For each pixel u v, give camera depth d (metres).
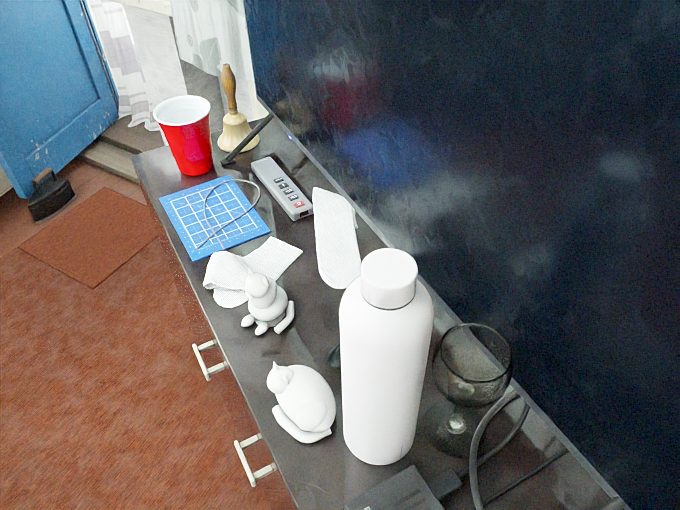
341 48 0.662
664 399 0.404
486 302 0.576
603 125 0.365
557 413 0.533
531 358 0.539
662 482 0.438
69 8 2.012
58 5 1.975
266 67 0.932
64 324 1.652
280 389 0.631
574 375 0.488
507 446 0.612
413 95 0.558
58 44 2.010
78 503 1.272
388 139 0.639
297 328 0.736
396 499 0.548
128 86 2.263
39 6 1.897
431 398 0.657
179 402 1.456
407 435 0.570
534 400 0.561
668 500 0.439
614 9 0.329
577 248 0.428
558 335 0.488
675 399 0.395
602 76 0.353
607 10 0.333
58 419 1.426
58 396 1.475
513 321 0.544
